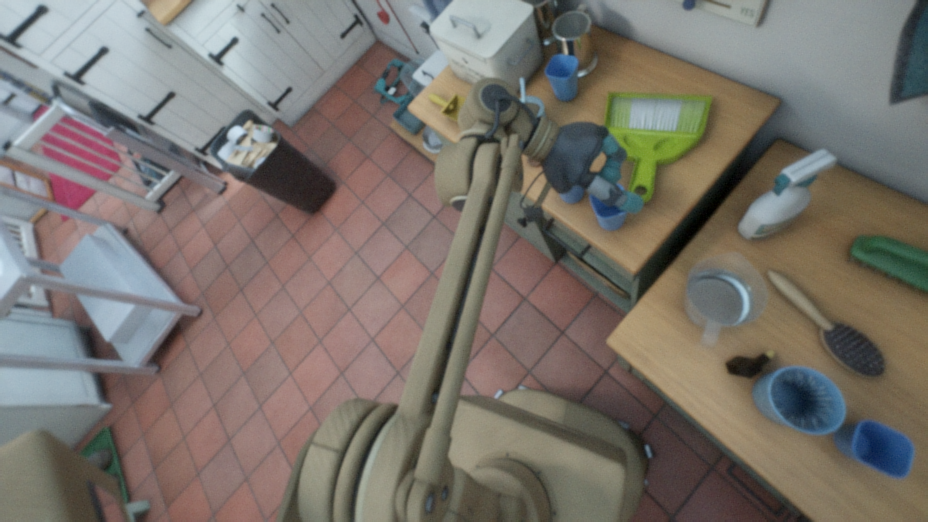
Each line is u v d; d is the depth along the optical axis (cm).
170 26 195.1
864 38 64.4
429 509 26.3
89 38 191.3
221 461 189.4
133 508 186.2
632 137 90.0
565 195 84.4
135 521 191.7
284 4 223.2
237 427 193.6
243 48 221.7
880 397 70.0
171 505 188.9
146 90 217.5
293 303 211.2
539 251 178.9
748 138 82.8
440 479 27.7
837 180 85.1
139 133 231.9
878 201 81.3
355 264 208.1
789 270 81.6
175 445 200.9
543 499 69.3
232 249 241.1
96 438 217.0
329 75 264.7
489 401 96.2
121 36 198.6
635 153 87.5
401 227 207.8
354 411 34.6
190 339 224.5
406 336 183.7
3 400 185.1
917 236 77.0
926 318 72.1
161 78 219.0
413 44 215.6
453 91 114.2
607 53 102.2
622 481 70.5
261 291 221.4
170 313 216.7
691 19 84.8
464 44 95.7
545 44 109.1
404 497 26.6
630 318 87.6
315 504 30.7
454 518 41.8
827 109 78.7
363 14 259.5
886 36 62.0
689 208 81.4
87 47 192.6
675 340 83.3
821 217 83.4
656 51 97.7
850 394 71.4
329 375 188.6
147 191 287.0
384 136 236.7
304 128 262.7
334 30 250.2
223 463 188.6
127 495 197.5
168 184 274.7
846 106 75.4
